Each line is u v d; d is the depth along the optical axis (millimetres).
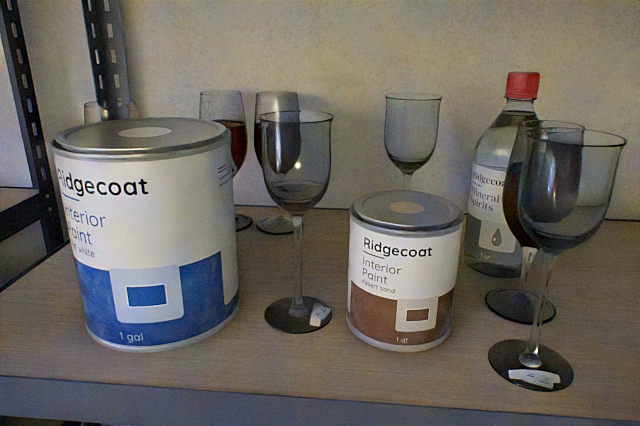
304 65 760
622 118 744
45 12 768
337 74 761
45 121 833
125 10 756
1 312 511
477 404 390
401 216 437
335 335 476
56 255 639
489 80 743
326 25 736
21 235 919
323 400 391
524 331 485
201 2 741
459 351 454
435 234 412
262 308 522
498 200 552
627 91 730
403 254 418
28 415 427
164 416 413
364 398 395
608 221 768
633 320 505
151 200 401
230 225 476
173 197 408
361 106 775
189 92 792
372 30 733
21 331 479
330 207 841
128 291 427
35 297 539
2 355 444
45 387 414
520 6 703
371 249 431
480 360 442
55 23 773
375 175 813
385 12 722
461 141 780
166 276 428
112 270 421
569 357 447
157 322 440
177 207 412
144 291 427
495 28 716
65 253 645
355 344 463
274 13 737
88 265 430
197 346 458
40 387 414
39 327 486
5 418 913
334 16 731
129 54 779
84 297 456
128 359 440
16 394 420
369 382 413
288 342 465
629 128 749
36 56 795
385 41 737
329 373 424
